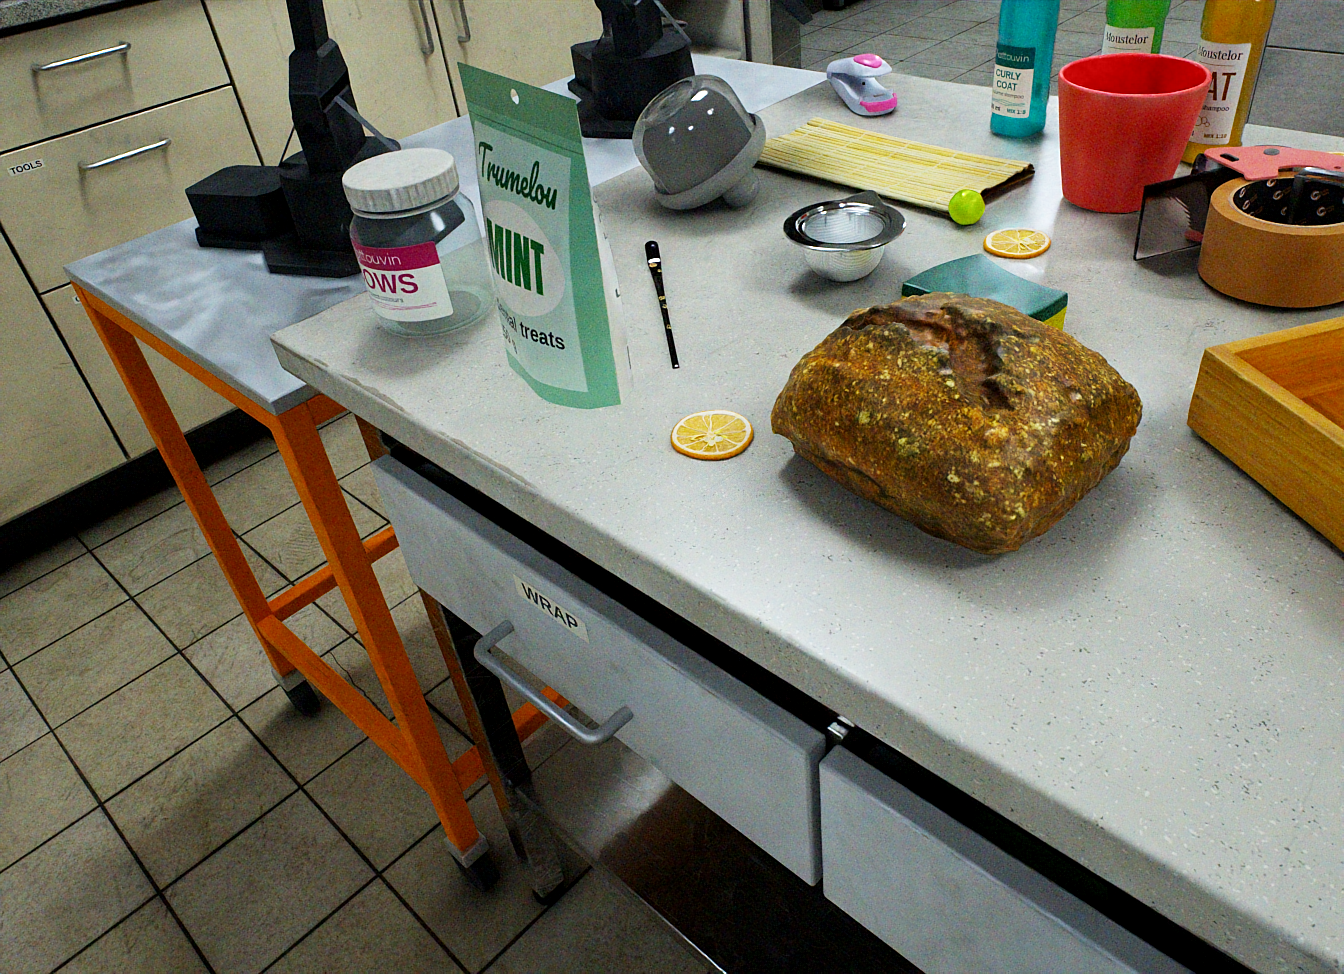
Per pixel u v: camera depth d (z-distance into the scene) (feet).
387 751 3.893
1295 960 1.081
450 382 2.181
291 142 6.248
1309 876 1.121
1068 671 1.383
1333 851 1.141
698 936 3.014
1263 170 2.183
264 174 3.511
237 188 3.420
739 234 2.655
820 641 1.472
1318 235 1.958
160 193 5.797
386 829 4.336
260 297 3.108
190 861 4.303
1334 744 1.252
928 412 1.527
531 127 1.812
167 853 4.347
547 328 1.965
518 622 2.346
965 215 2.518
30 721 5.050
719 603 1.565
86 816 4.546
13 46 5.040
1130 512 1.632
